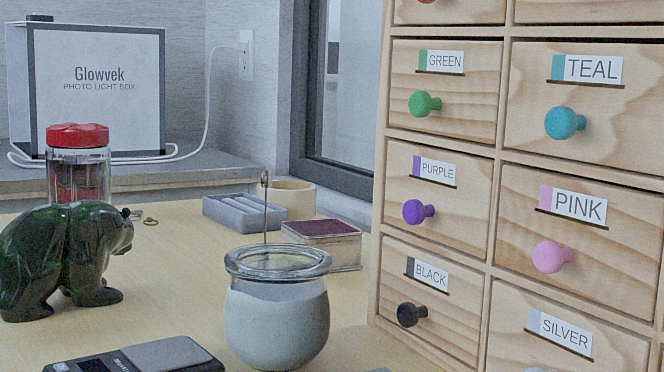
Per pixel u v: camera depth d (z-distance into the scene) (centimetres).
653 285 44.2
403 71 63.8
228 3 171.3
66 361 57.5
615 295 46.6
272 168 157.5
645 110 43.9
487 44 54.8
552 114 46.9
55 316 70.3
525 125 52.1
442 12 58.9
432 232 61.8
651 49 43.3
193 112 186.4
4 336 65.2
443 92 59.4
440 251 61.1
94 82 135.6
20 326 67.5
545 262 48.2
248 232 103.3
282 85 153.6
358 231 88.4
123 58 137.6
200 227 106.3
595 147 47.1
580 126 47.5
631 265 45.4
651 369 44.7
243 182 136.5
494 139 55.0
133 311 72.4
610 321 47.0
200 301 75.9
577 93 48.1
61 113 133.5
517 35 52.2
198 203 122.1
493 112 54.7
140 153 142.5
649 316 44.6
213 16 179.3
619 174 45.7
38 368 59.1
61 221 70.4
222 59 176.4
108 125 138.3
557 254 47.7
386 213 67.3
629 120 44.9
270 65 155.2
